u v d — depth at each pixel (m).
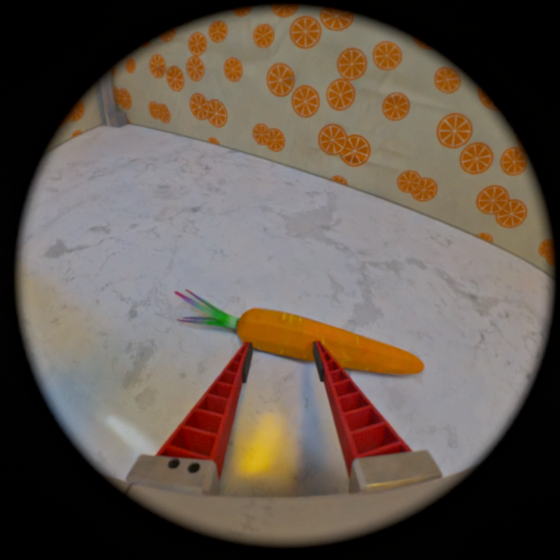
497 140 0.238
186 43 0.304
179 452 0.068
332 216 0.309
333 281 0.234
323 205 0.324
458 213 0.320
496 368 0.190
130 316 0.182
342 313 0.211
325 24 0.233
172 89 0.369
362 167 0.339
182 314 0.190
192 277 0.215
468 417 0.160
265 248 0.253
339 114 0.303
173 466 0.060
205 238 0.251
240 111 0.354
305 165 0.374
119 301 0.189
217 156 0.385
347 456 0.074
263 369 0.170
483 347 0.204
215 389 0.106
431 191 0.318
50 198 0.268
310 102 0.307
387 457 0.064
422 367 0.160
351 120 0.302
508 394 0.173
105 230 0.241
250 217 0.285
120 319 0.179
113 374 0.151
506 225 0.297
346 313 0.211
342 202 0.335
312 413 0.154
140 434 0.131
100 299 0.187
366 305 0.220
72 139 0.399
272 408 0.153
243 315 0.169
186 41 0.301
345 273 0.244
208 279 0.216
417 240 0.300
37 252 0.208
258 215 0.290
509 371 0.189
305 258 0.251
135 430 0.132
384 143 0.304
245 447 0.136
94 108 0.412
